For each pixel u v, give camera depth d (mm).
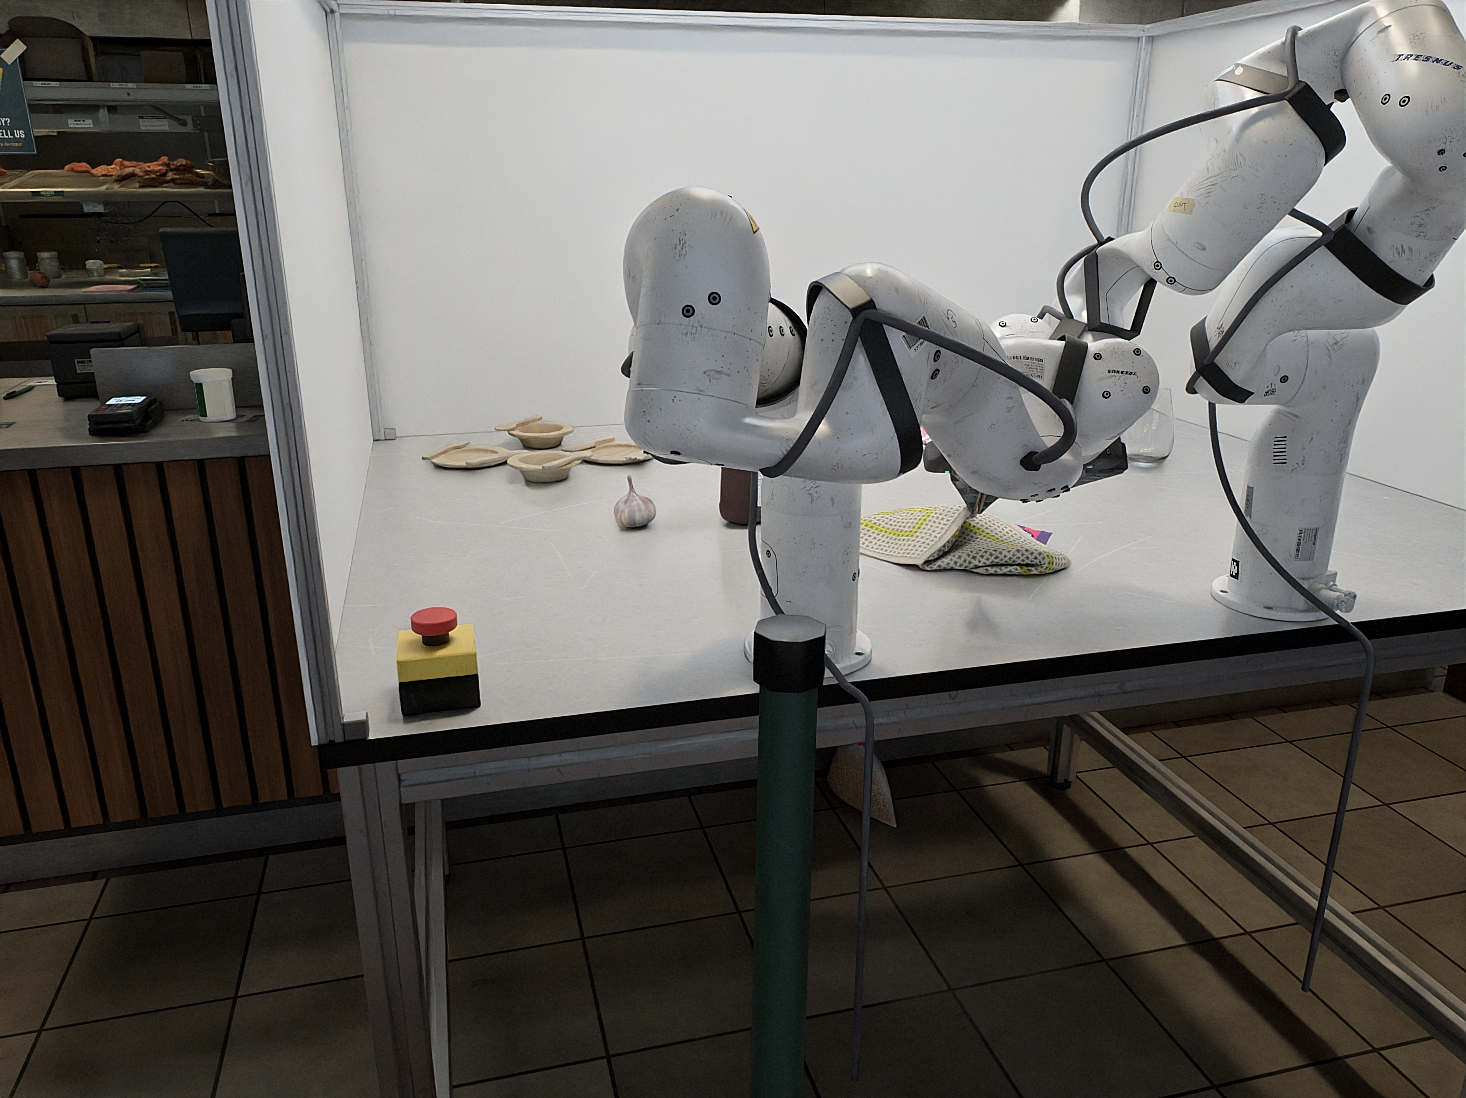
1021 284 2218
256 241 790
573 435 2012
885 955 2039
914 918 2139
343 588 1232
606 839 2397
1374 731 2850
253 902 2195
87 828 2241
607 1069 1782
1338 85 955
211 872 2290
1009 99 2093
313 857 2338
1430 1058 1801
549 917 2146
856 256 2114
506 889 2231
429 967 1697
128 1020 1891
